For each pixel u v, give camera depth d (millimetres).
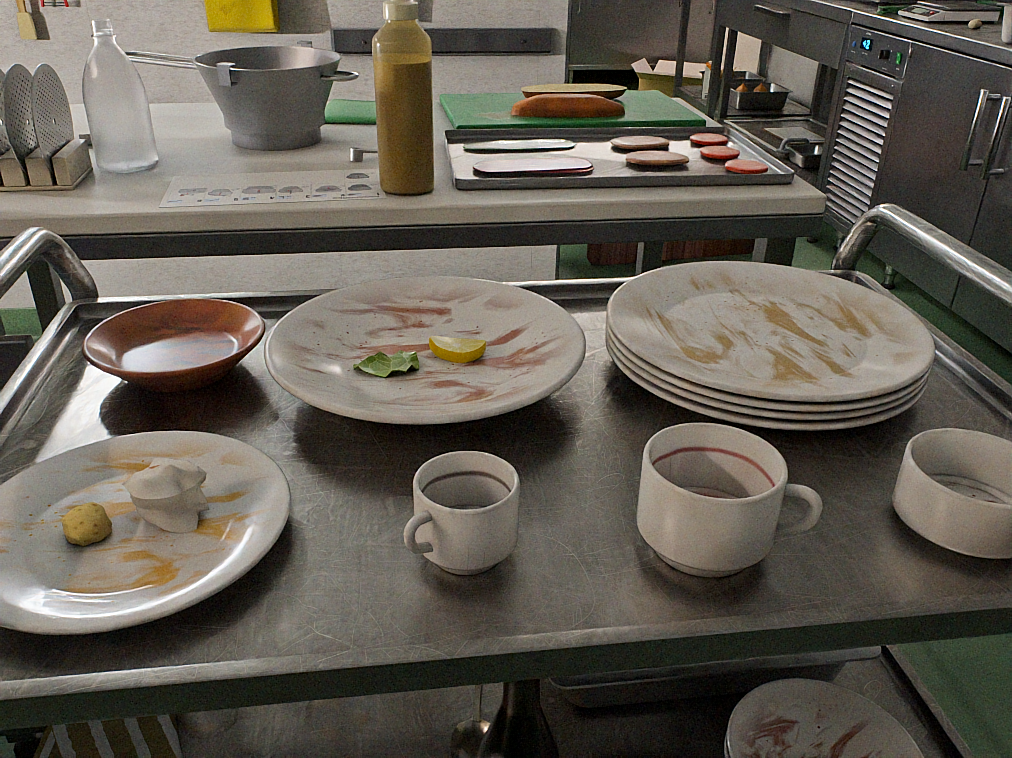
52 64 2346
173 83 2410
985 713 1514
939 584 533
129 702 442
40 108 1019
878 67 2987
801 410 642
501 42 2448
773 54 5341
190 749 807
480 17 2435
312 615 502
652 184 1109
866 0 3423
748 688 860
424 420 621
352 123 1383
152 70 2387
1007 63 2371
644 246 1683
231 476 601
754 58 5611
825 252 3477
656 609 511
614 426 686
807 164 3792
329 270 2732
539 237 1069
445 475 554
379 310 813
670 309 799
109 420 681
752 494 568
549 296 900
